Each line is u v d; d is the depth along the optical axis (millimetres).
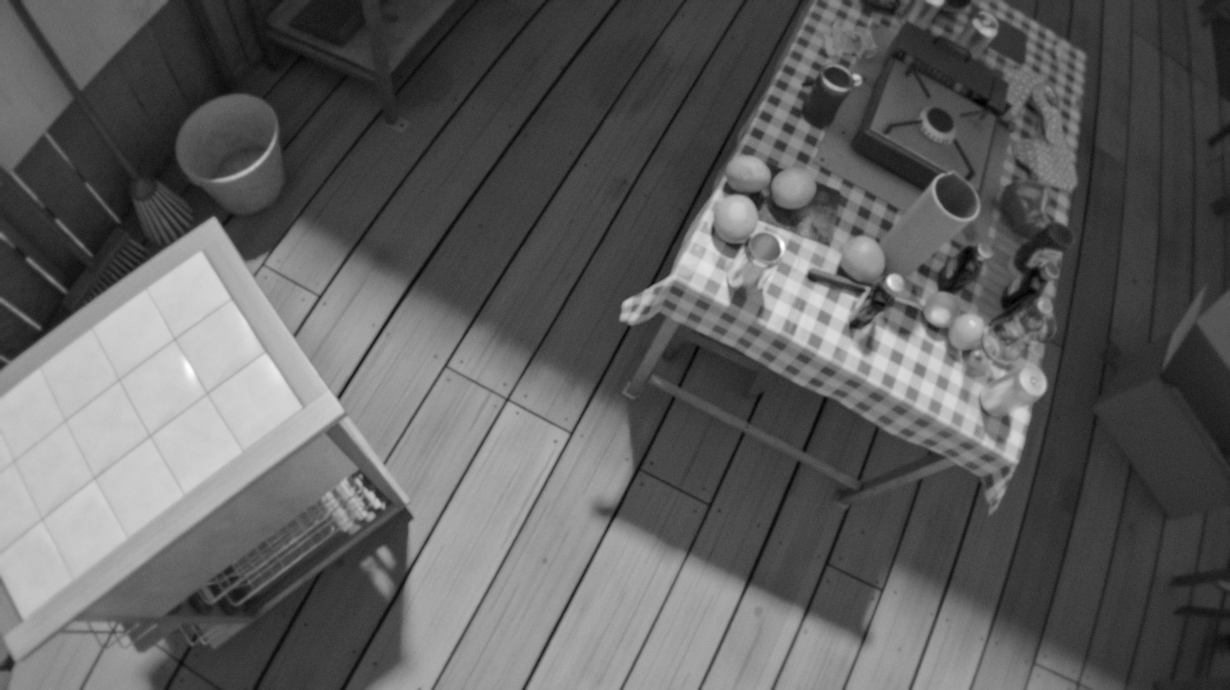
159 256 1023
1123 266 2361
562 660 1704
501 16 2362
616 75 2327
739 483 1912
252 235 1982
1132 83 2752
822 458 1962
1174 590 1948
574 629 1734
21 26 1209
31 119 1361
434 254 2060
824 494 1927
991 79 1412
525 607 1738
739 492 1904
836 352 1249
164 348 977
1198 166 2641
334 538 1663
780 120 1411
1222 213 2521
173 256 1025
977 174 1333
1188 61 2913
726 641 1765
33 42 1261
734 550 1849
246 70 2147
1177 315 2326
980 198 1412
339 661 1637
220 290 1017
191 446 936
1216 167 2666
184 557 967
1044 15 2804
